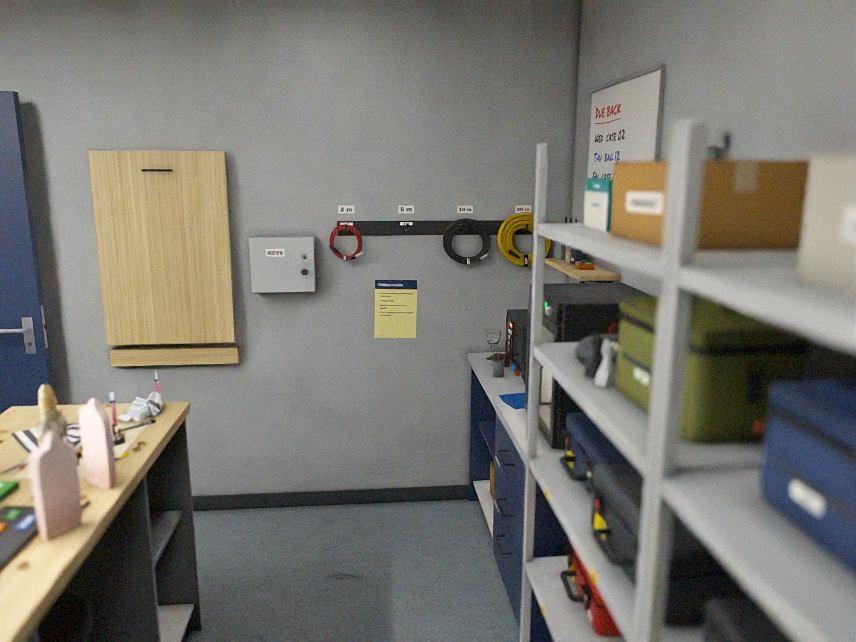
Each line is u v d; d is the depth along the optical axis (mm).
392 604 2762
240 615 2691
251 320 3341
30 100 3036
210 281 3203
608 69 2834
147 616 2065
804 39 1576
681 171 1053
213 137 3143
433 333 3444
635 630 1269
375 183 3258
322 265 3317
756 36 1768
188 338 3247
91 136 3092
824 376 1528
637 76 2497
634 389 1476
